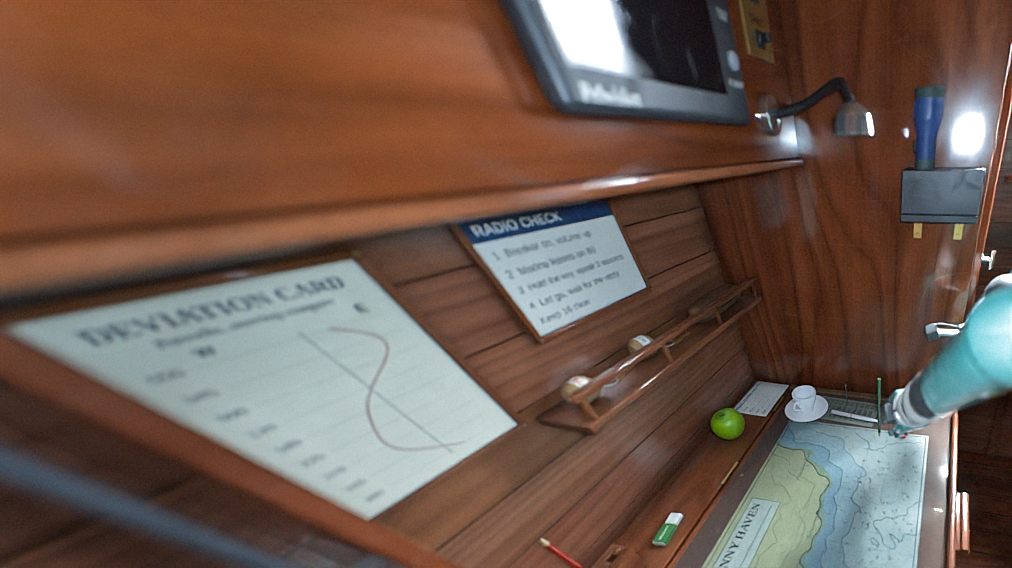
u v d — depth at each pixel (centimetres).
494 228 39.6
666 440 70.8
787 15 50.6
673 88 31.5
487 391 40.6
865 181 62.4
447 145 19.6
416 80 18.2
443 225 35.9
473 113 20.4
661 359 58.5
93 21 11.4
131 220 12.3
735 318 73.4
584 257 49.7
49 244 11.0
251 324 26.3
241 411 26.4
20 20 10.5
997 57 48.7
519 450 45.3
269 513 19.2
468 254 37.8
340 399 30.7
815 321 84.5
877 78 53.0
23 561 20.7
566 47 22.8
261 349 26.8
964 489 172.0
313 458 29.7
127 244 12.0
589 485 55.5
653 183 32.2
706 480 72.1
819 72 54.0
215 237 13.4
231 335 25.6
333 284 29.6
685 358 60.3
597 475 56.7
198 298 24.3
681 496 68.9
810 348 90.3
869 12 48.6
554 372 48.3
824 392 97.3
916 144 53.6
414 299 34.6
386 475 33.9
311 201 15.7
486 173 21.3
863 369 91.0
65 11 11.0
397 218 17.7
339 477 31.2
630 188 30.1
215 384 25.3
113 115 11.8
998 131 57.6
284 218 14.7
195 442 14.8
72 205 11.4
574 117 25.7
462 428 39.0
